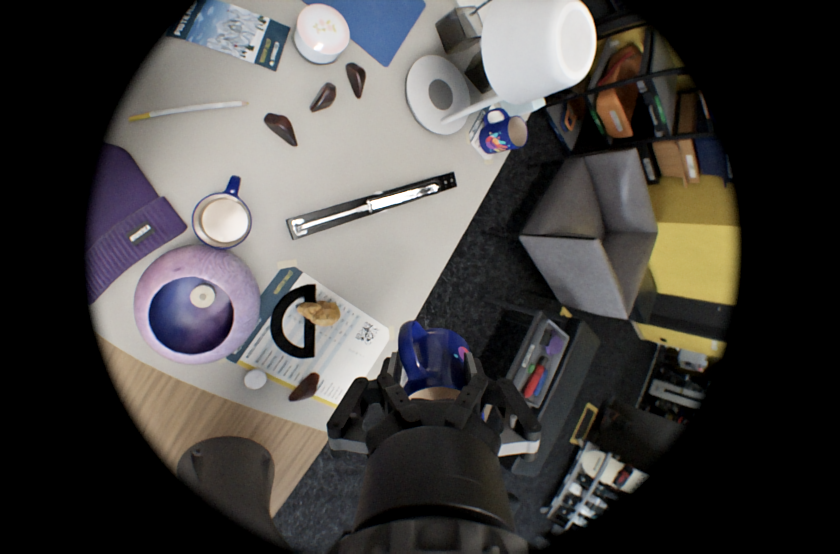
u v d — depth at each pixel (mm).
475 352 1893
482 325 1905
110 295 382
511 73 426
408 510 99
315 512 1370
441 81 662
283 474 661
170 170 420
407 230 668
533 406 1596
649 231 1675
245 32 450
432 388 342
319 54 484
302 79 516
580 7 360
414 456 123
